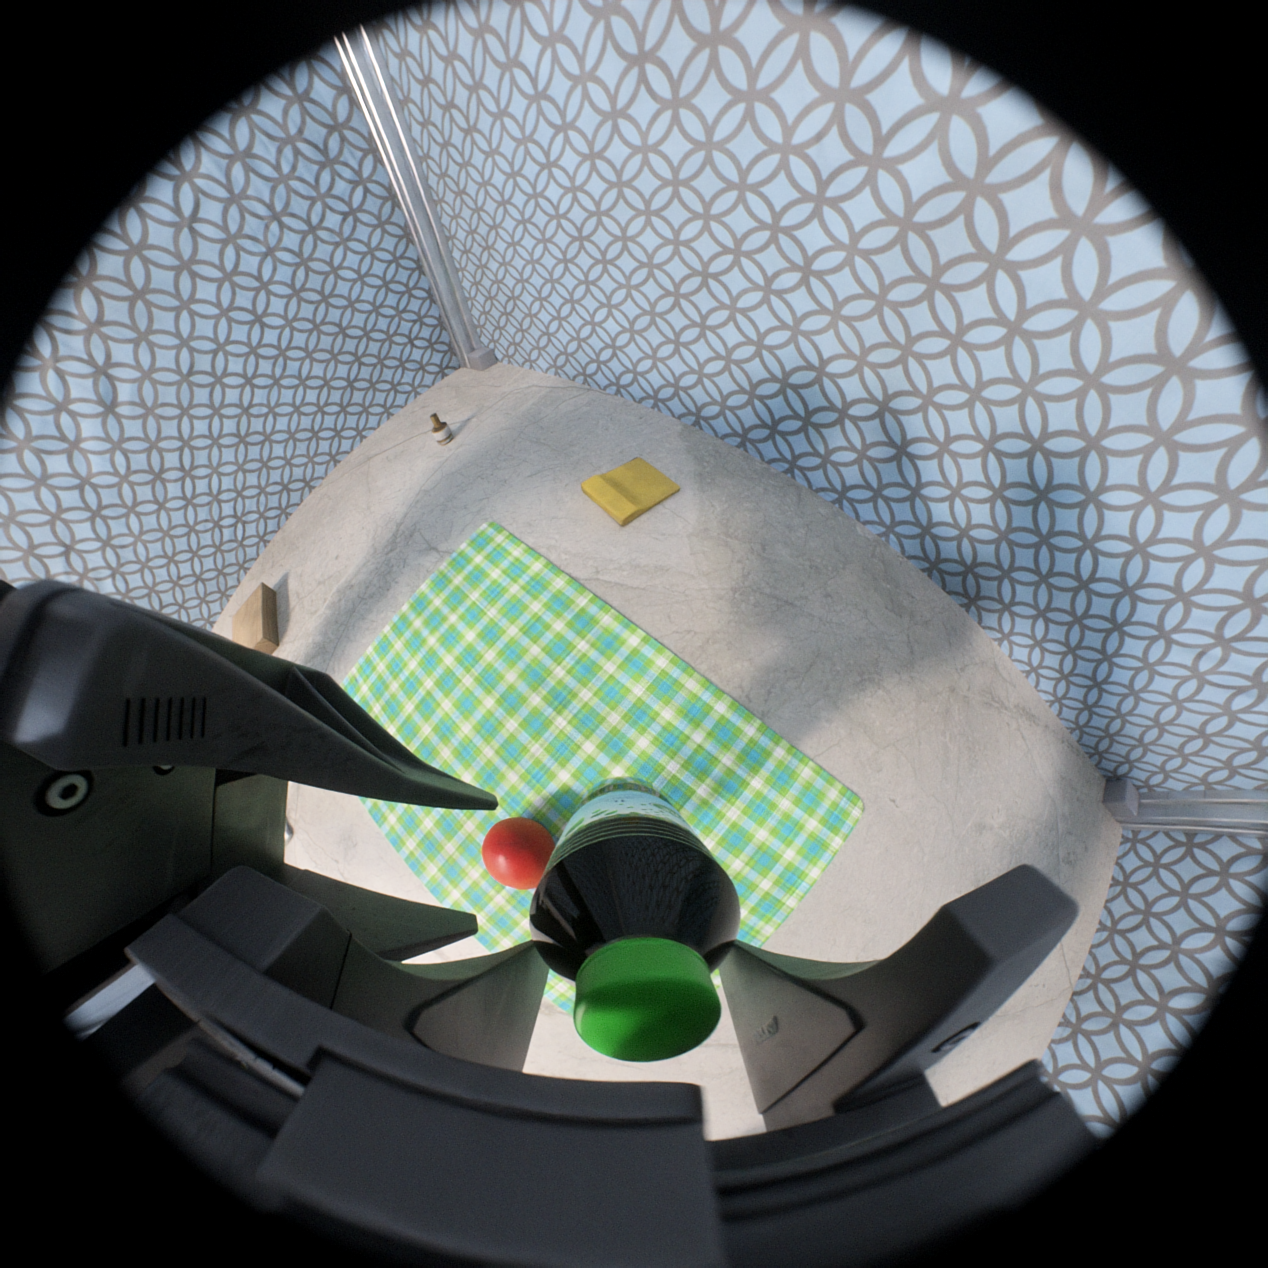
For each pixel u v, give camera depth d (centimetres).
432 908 10.3
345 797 29.5
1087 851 19.9
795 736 29.9
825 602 33.9
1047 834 22.2
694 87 7.6
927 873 24.0
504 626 34.6
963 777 26.7
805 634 32.9
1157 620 11.8
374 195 18.8
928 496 27.4
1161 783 15.2
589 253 26.0
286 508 44.1
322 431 41.6
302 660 35.3
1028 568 22.1
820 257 15.7
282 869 7.9
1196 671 9.9
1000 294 9.3
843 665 31.7
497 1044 5.2
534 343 45.3
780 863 26.2
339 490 45.6
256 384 26.3
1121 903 14.9
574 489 40.1
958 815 25.5
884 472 29.6
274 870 7.5
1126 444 8.8
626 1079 18.8
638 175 15.2
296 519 45.0
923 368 18.1
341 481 46.5
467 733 31.3
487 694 32.4
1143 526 10.2
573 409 45.9
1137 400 6.9
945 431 21.0
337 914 7.2
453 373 55.0
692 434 42.6
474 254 31.3
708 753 29.8
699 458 41.0
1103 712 20.1
